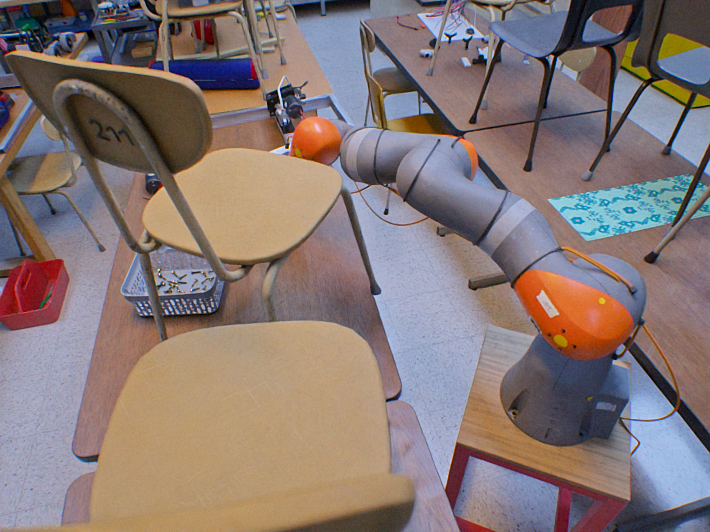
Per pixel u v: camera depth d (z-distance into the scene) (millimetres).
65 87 609
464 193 971
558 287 884
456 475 1244
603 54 3357
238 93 2375
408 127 2765
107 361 1234
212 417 644
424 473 999
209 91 2406
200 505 562
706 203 1612
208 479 585
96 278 2534
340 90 4089
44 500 1708
